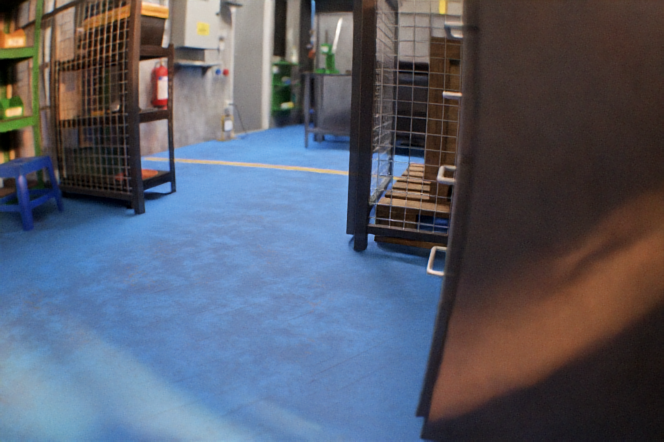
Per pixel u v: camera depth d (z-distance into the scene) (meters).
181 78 3.641
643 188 0.326
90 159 1.953
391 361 0.802
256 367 0.774
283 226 1.613
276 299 1.050
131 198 1.712
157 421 0.595
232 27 4.289
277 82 5.627
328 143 4.156
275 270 1.222
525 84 0.348
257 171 2.669
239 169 2.731
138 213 1.715
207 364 0.770
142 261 1.237
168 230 1.530
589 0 0.290
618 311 0.370
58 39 1.650
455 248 0.431
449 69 1.359
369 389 0.717
